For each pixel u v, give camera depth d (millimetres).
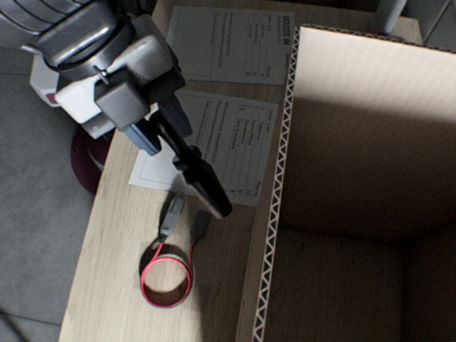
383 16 719
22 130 1713
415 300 494
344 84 248
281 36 765
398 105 256
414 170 338
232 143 653
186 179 381
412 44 205
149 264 548
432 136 282
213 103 689
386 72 229
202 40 759
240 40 759
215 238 581
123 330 520
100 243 576
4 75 1865
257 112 681
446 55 204
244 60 735
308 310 533
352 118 282
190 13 794
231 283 551
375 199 419
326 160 353
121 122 280
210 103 689
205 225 568
